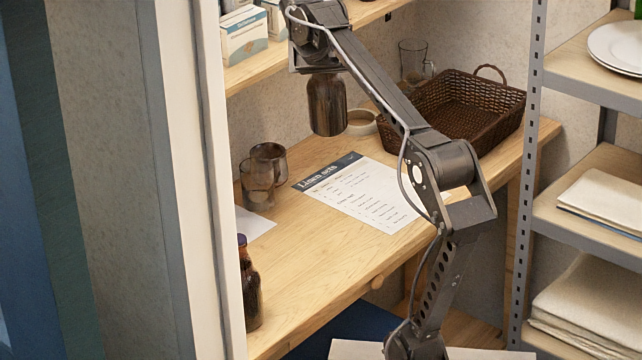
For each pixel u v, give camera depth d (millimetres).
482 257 3193
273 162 2497
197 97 1134
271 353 2101
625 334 2513
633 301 2609
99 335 1105
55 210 1006
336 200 2504
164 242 1214
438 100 2891
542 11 2214
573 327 2591
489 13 2805
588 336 2571
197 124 1148
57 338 1077
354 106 2877
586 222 2436
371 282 2344
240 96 2517
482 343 3107
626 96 2171
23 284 1079
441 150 1576
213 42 1107
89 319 1087
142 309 1310
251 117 2572
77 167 1268
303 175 2599
